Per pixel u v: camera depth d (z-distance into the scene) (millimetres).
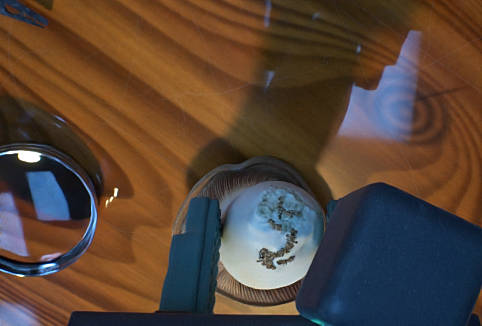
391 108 323
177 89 339
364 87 320
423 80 312
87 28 330
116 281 420
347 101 325
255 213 267
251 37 317
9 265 386
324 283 120
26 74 350
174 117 348
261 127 342
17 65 348
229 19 314
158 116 349
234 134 347
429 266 119
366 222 120
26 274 383
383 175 344
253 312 412
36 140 372
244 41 318
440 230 120
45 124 365
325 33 309
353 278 118
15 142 364
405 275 119
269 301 369
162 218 386
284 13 307
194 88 337
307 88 326
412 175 341
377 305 118
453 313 119
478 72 305
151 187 375
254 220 267
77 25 330
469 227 122
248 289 366
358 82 319
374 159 340
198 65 330
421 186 343
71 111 358
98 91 348
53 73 347
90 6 323
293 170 344
